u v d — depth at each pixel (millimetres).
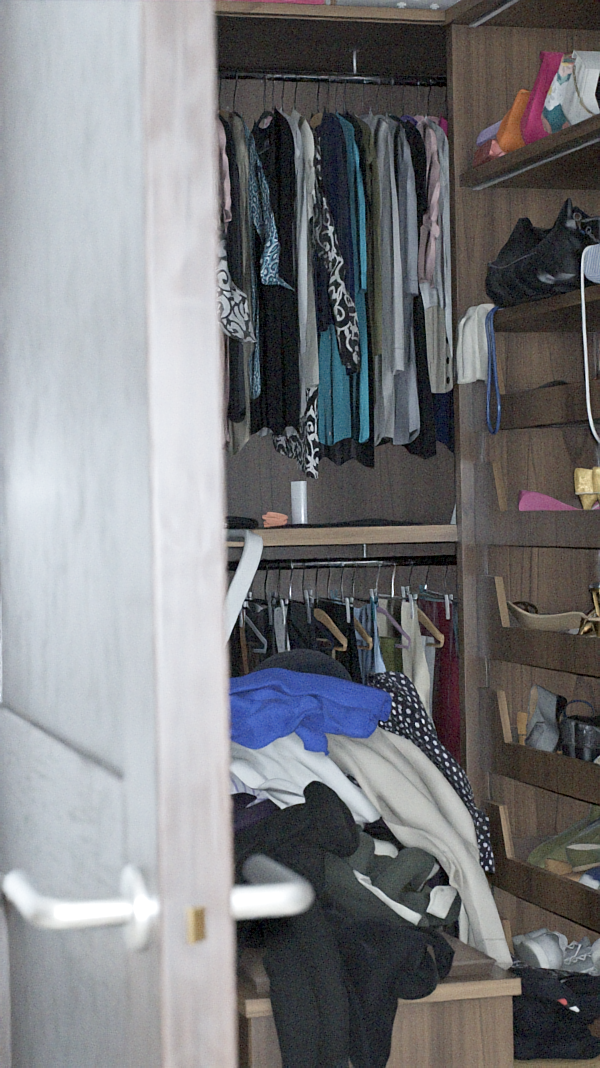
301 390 5280
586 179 5157
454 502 5934
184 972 1299
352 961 3708
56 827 1677
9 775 1935
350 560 5524
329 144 5386
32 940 1899
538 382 5297
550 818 5312
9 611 1993
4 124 1949
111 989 1461
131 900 1338
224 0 5098
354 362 5070
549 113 4727
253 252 5334
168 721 1295
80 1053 1662
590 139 4567
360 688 4242
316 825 3839
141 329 1308
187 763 1298
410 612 5449
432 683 5487
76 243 1593
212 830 1302
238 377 5231
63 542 1683
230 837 1306
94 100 1507
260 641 5404
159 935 1298
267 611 5354
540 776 4896
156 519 1293
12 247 1918
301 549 5820
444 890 4023
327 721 4148
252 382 5365
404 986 3720
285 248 5298
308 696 4119
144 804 1334
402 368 5305
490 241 5262
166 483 1294
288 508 5810
